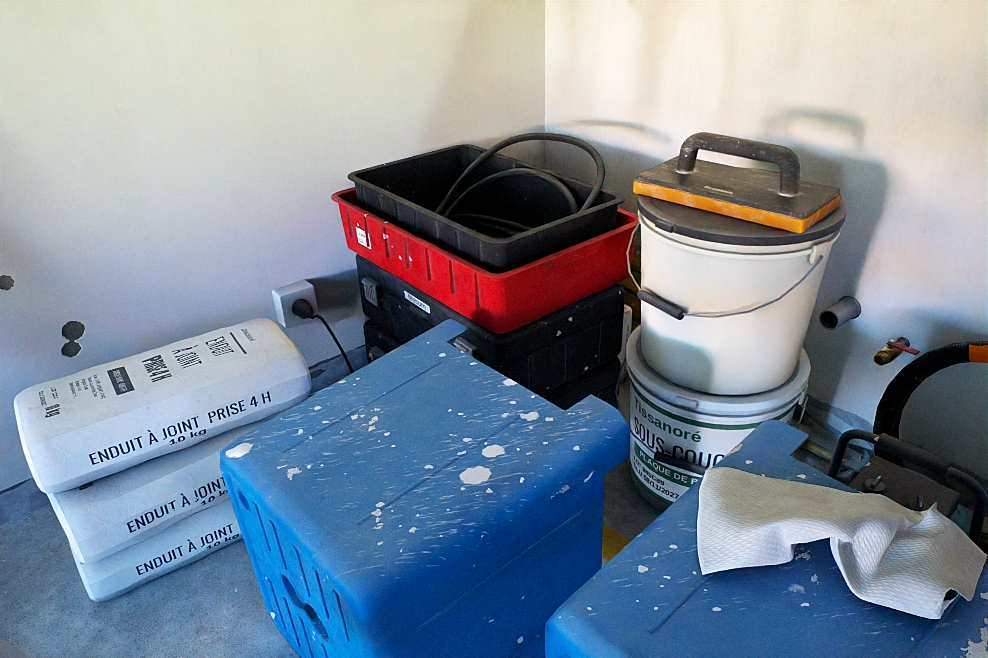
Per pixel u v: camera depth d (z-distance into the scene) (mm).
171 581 1276
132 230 1357
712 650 698
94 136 1261
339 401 1058
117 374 1213
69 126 1232
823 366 1501
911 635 693
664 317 1190
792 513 761
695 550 797
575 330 1394
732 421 1210
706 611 734
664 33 1527
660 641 711
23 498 1415
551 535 959
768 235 1036
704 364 1180
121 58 1242
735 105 1455
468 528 854
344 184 1599
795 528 730
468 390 1054
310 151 1520
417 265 1390
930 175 1220
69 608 1233
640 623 729
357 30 1487
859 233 1347
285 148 1484
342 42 1476
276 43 1395
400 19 1537
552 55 1796
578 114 1795
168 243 1408
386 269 1499
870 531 743
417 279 1412
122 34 1230
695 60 1491
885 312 1360
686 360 1194
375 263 1529
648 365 1289
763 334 1134
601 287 1394
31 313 1302
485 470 915
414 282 1426
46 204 1253
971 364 1272
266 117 1436
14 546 1359
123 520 1138
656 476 1346
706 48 1463
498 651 982
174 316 1469
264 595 1142
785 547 751
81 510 1115
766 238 1033
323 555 826
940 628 697
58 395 1166
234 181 1444
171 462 1199
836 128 1315
